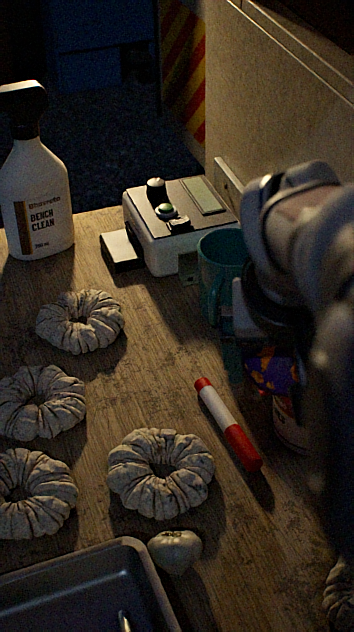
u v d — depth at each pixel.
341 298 0.246
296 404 0.518
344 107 0.866
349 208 0.272
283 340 0.561
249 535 0.793
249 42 1.065
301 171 0.456
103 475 0.854
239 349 0.637
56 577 0.736
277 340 0.592
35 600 0.738
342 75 0.861
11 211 1.098
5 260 1.154
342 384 0.189
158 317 1.049
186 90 1.967
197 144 1.988
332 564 0.766
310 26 0.968
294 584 0.751
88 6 3.413
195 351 0.998
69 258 1.154
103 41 3.524
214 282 0.967
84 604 0.737
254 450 0.853
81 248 1.172
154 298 1.079
